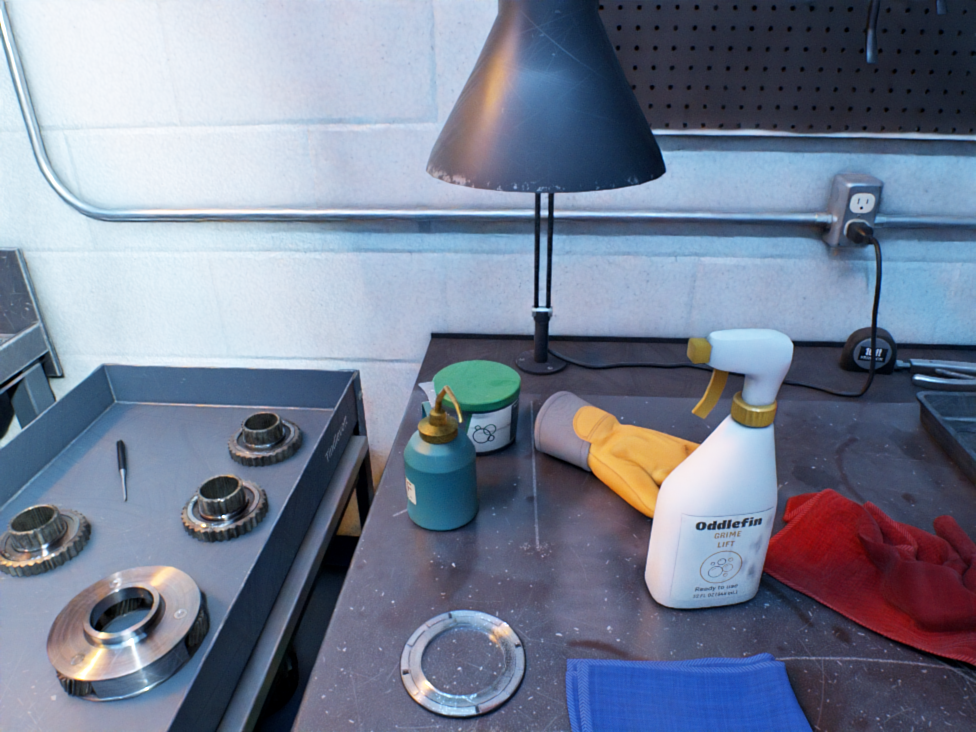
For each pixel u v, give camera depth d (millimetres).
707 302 1087
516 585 647
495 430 821
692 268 1063
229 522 793
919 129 921
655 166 395
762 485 557
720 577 594
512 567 668
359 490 1133
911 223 980
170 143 1032
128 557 768
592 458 781
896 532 660
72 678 588
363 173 1032
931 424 852
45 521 794
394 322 1147
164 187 1066
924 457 818
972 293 1044
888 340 985
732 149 973
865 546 625
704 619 606
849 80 898
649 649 578
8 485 856
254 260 1114
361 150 1016
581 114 368
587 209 1032
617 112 378
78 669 594
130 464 930
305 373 1029
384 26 932
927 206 987
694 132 947
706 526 565
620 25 891
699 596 603
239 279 1132
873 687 537
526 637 592
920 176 968
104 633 616
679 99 929
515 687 544
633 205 1023
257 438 929
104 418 1039
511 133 370
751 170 985
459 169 385
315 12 929
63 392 1273
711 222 1007
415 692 539
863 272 1043
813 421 896
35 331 1163
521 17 371
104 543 788
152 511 841
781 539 690
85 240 1119
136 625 625
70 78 995
